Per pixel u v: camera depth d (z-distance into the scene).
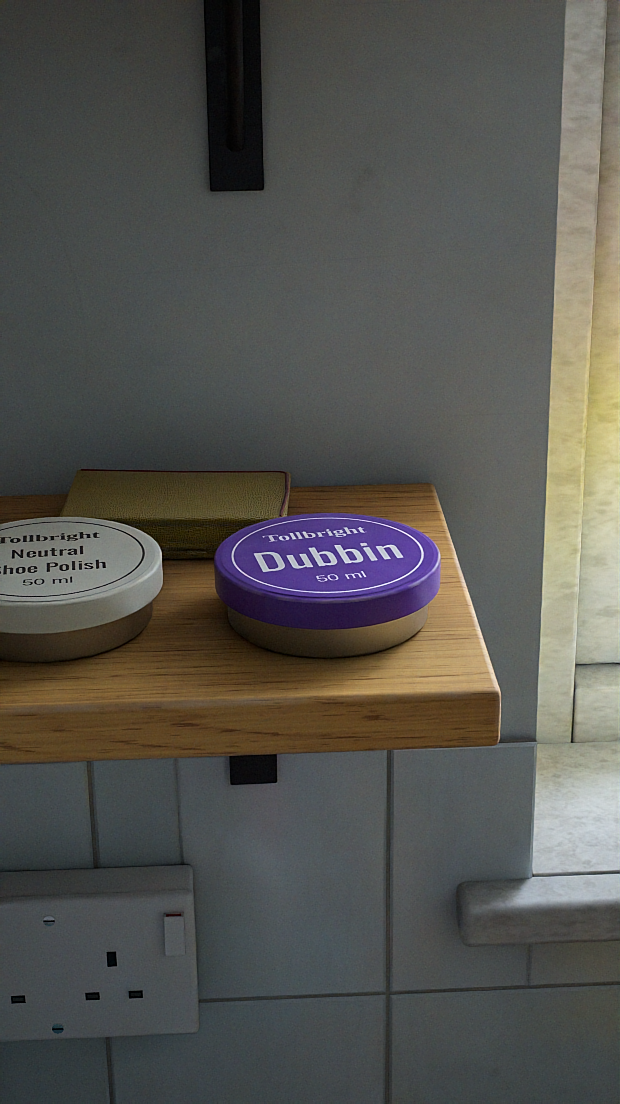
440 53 0.804
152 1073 1.004
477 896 0.953
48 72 0.798
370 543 0.735
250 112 0.805
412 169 0.823
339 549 0.729
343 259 0.838
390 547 0.730
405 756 0.935
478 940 0.951
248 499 0.808
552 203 0.833
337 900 0.967
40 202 0.820
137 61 0.798
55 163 0.814
